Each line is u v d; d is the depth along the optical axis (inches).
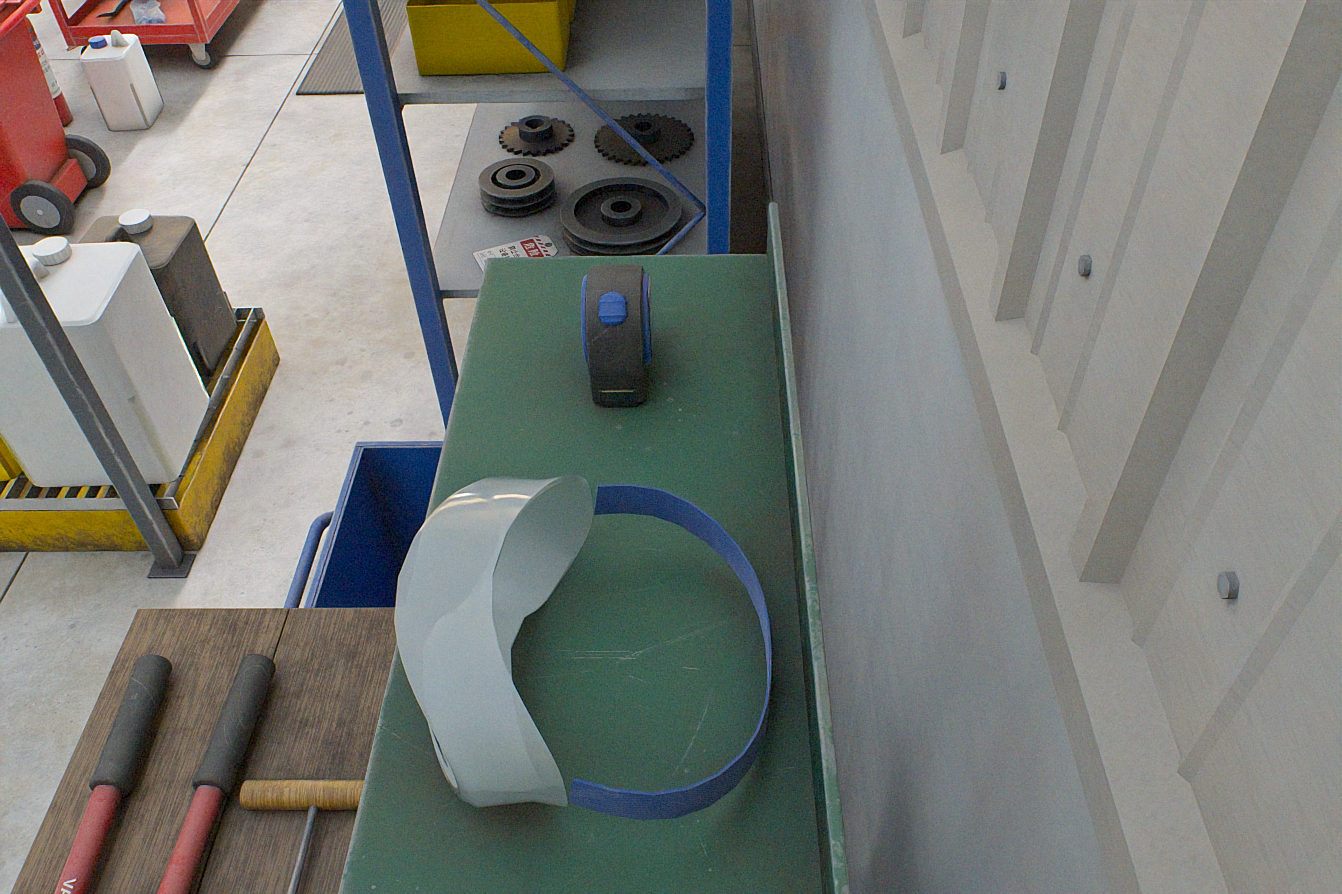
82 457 80.84
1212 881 17.60
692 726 18.70
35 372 74.83
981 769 30.50
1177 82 18.91
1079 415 24.05
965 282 30.52
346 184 126.38
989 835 29.69
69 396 71.88
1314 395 14.82
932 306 36.41
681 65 65.84
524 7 62.63
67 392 71.63
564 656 19.80
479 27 63.46
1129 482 20.19
